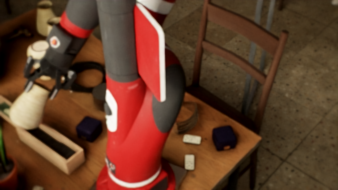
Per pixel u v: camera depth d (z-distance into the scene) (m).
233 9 3.201
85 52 1.629
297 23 3.071
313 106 2.483
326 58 2.791
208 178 1.221
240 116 1.803
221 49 1.748
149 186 1.100
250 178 2.026
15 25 1.756
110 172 1.097
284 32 1.496
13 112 1.206
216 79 2.652
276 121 2.402
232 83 2.625
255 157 1.894
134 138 0.982
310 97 2.536
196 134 1.338
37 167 1.251
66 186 1.204
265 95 1.646
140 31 0.798
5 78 1.527
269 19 2.448
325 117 2.422
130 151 1.004
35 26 1.751
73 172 1.238
